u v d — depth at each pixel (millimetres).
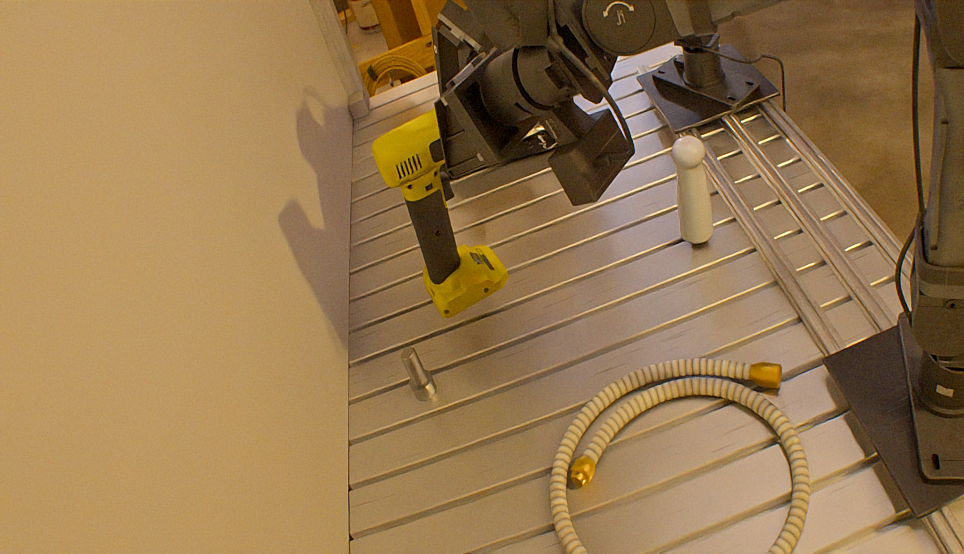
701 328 800
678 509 653
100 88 495
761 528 610
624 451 719
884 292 745
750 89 1042
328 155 1171
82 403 381
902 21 2544
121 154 505
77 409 375
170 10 665
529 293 934
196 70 697
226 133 737
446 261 835
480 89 610
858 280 749
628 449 720
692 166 820
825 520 593
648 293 877
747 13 452
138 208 511
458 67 783
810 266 813
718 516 634
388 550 721
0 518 292
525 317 904
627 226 972
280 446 647
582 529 672
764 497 631
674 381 740
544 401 800
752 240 863
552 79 541
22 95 396
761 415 684
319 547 661
